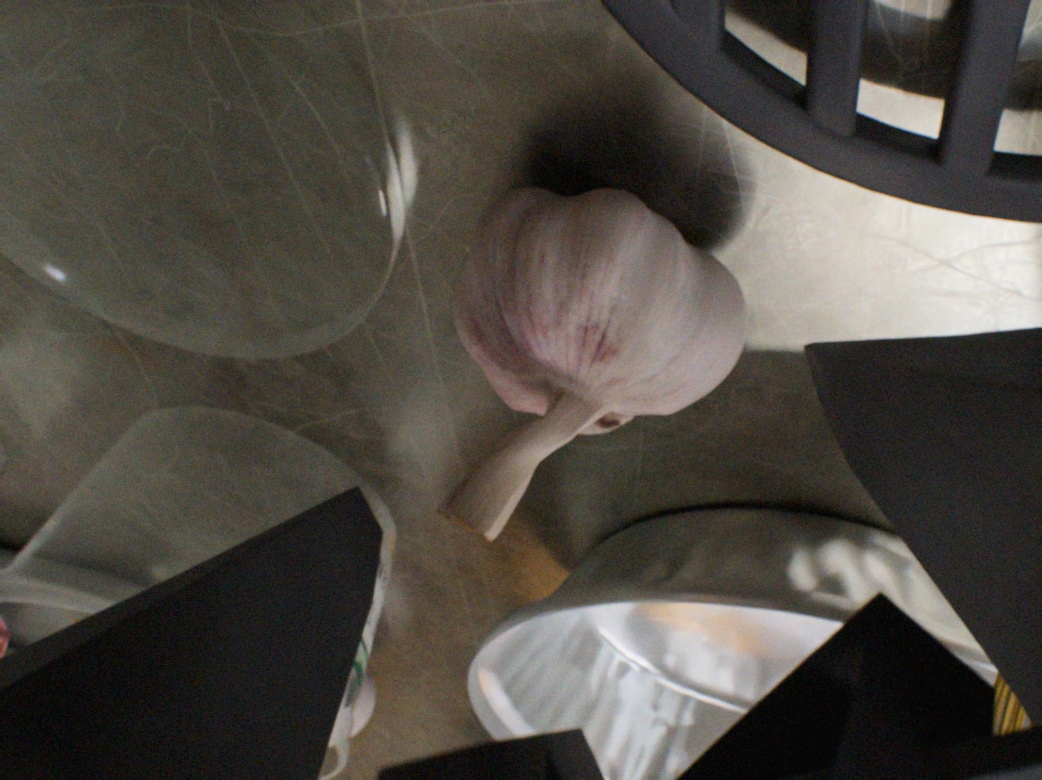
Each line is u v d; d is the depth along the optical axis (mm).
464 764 61
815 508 256
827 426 230
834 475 243
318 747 132
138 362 288
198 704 113
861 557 239
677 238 175
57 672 96
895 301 196
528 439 176
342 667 141
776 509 261
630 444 255
